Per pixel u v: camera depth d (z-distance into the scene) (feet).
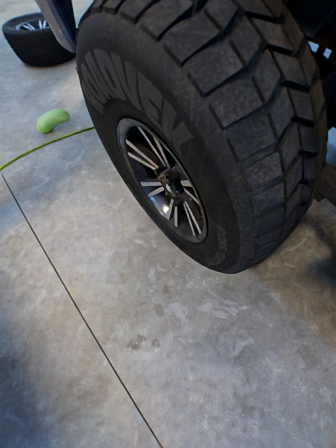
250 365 2.150
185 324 2.344
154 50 0.535
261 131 0.559
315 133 0.667
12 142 3.882
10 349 2.177
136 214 3.090
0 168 3.484
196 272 2.655
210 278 2.619
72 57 5.653
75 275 2.605
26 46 4.921
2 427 1.851
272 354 2.204
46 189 3.305
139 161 1.811
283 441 1.843
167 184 1.710
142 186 2.250
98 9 0.619
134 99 0.782
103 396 1.996
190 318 2.377
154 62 0.551
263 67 0.519
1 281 2.545
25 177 3.431
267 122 0.550
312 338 2.286
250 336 2.291
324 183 1.329
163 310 2.416
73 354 2.171
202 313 2.406
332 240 2.927
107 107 1.179
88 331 2.287
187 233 2.055
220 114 0.534
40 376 2.064
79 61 0.961
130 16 0.532
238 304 2.464
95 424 1.886
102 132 1.621
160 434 1.861
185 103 0.564
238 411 1.955
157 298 2.483
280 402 1.993
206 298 2.493
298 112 0.592
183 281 2.594
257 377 2.097
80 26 0.783
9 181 3.381
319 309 2.446
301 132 0.620
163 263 2.709
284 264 2.730
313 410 1.961
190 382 2.069
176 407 1.965
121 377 2.079
